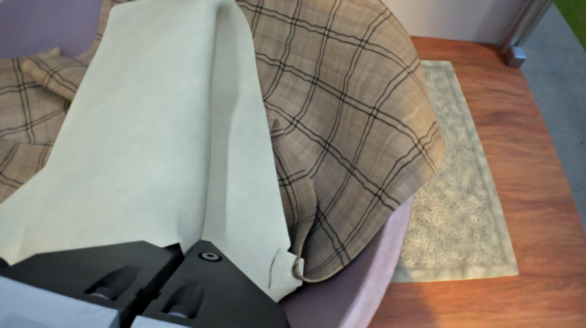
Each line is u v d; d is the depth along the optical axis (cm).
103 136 16.2
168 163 14.1
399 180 15.7
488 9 36.2
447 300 25.5
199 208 14.0
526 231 28.6
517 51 37.6
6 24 22.5
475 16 37.2
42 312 5.8
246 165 18.9
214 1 20.7
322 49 22.8
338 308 14.0
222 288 9.0
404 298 25.5
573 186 116.1
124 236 11.5
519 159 32.3
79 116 18.4
